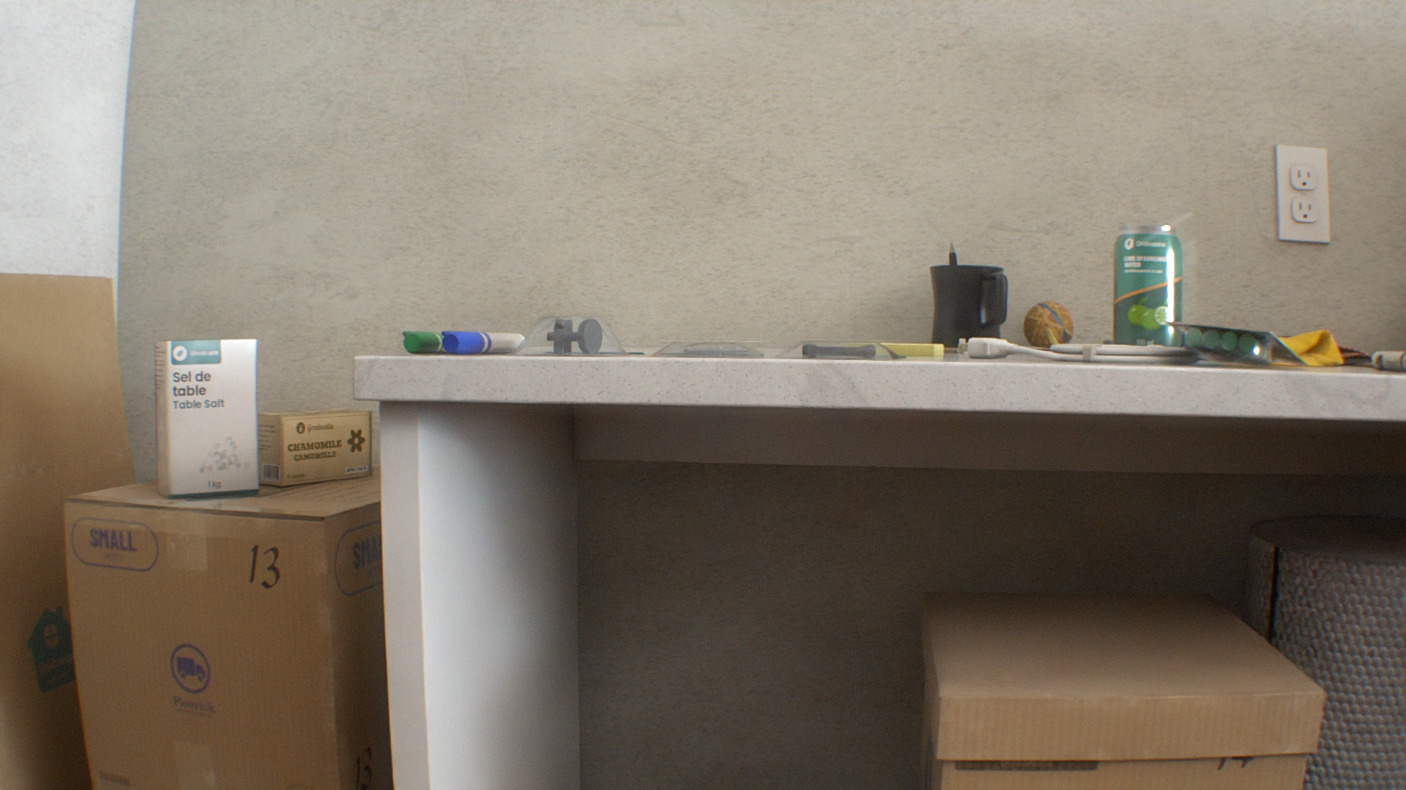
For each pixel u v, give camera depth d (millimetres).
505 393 917
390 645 981
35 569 1283
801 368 879
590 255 1460
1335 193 1303
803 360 880
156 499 1107
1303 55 1296
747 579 1458
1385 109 1281
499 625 1169
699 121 1427
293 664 1048
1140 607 1224
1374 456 1272
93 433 1434
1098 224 1358
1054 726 925
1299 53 1296
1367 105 1285
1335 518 1277
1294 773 902
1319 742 1066
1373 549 1083
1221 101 1320
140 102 1552
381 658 1134
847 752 1453
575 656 1453
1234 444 1302
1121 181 1349
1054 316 1307
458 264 1489
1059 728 924
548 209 1465
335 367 1526
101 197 1521
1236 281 1334
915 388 867
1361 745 1037
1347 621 1048
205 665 1069
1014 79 1361
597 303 1463
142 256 1566
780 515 1445
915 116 1384
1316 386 816
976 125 1373
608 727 1501
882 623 1435
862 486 1427
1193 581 1368
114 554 1087
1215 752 906
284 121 1515
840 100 1397
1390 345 1304
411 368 928
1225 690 913
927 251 1394
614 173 1448
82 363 1422
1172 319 1052
